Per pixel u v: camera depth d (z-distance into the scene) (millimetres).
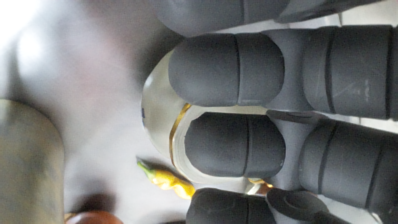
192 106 155
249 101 84
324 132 87
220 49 79
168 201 313
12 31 169
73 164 241
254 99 83
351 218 468
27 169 147
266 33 82
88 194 265
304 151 88
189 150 98
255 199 99
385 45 59
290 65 78
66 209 265
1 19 161
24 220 119
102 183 265
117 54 208
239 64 79
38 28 175
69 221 245
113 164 258
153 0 58
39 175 154
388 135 77
